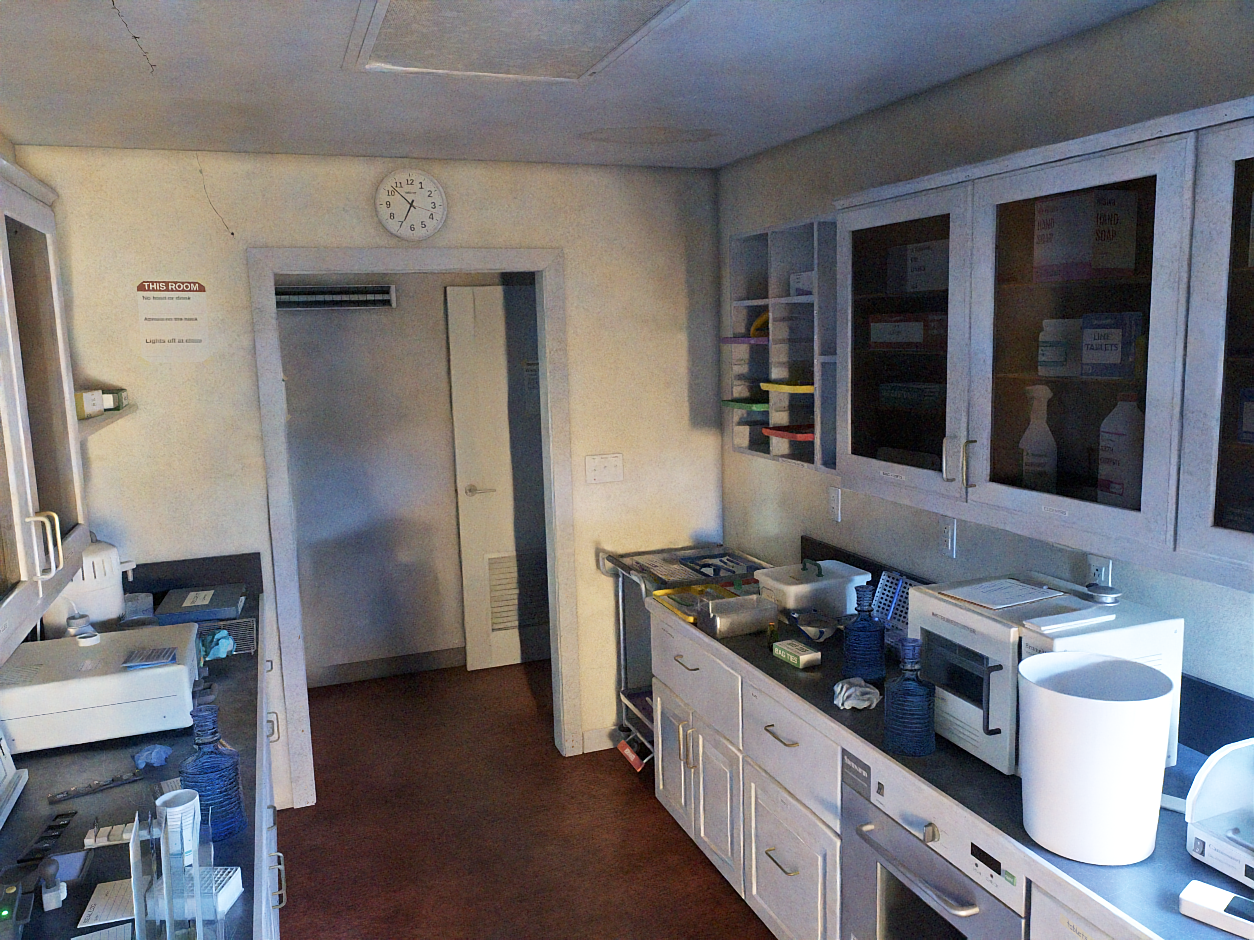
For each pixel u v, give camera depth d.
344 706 4.715
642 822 3.527
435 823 3.563
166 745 2.247
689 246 4.017
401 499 5.031
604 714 4.144
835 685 2.377
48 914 1.593
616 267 3.915
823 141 3.259
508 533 5.118
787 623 3.020
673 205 3.969
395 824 3.564
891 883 2.321
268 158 3.407
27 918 1.486
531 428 5.091
